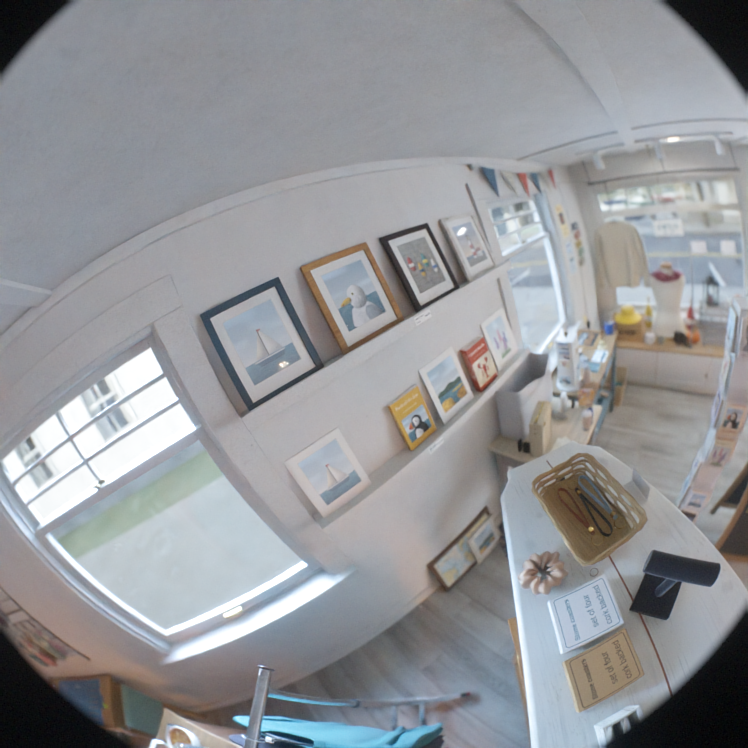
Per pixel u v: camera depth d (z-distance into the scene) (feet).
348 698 2.368
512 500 1.992
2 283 0.639
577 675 0.426
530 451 3.805
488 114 2.053
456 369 3.810
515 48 0.868
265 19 0.474
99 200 0.987
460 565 4.459
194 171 1.433
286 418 2.716
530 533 1.616
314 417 2.872
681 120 1.265
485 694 1.827
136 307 1.852
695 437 3.541
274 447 2.665
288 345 2.536
